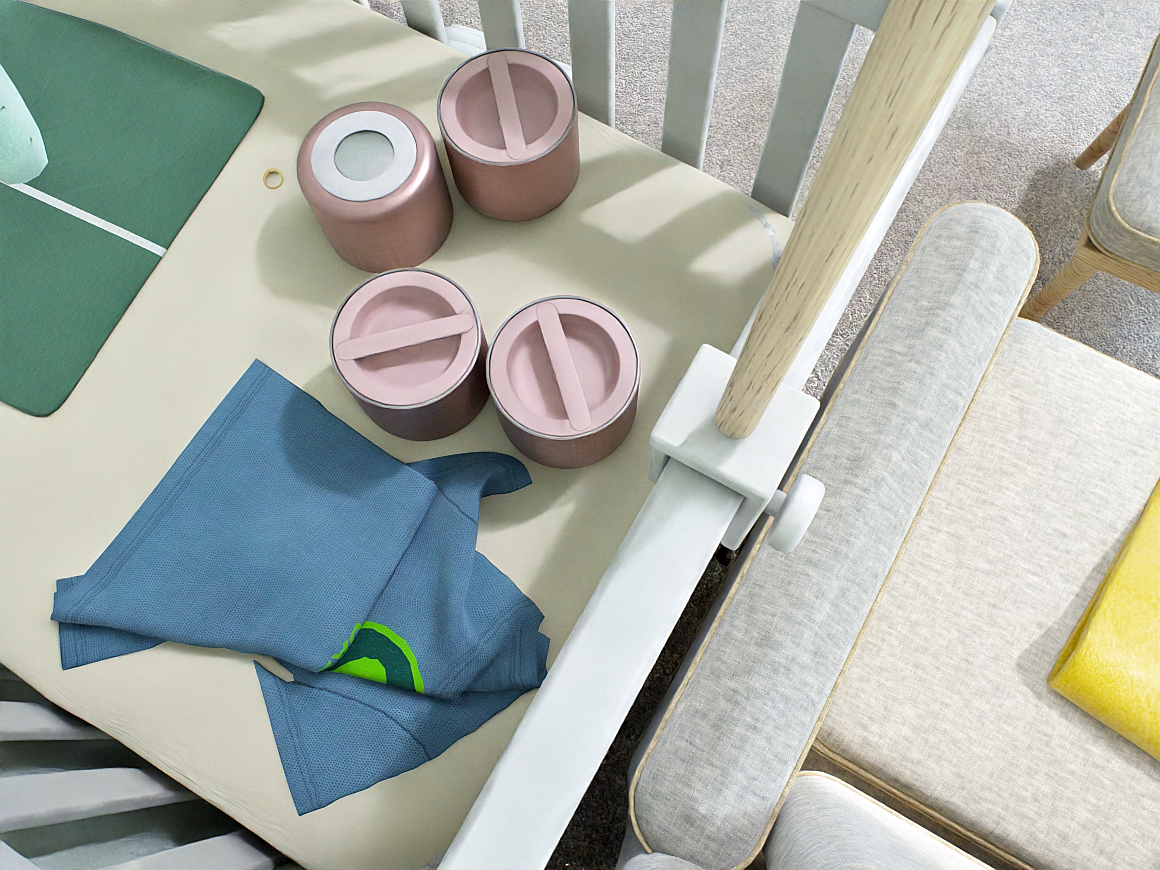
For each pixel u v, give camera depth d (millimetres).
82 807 628
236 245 868
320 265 859
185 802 907
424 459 801
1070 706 884
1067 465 956
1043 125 1595
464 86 802
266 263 862
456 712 736
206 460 803
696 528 470
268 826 723
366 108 796
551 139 780
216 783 732
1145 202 1127
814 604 756
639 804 741
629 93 1643
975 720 889
